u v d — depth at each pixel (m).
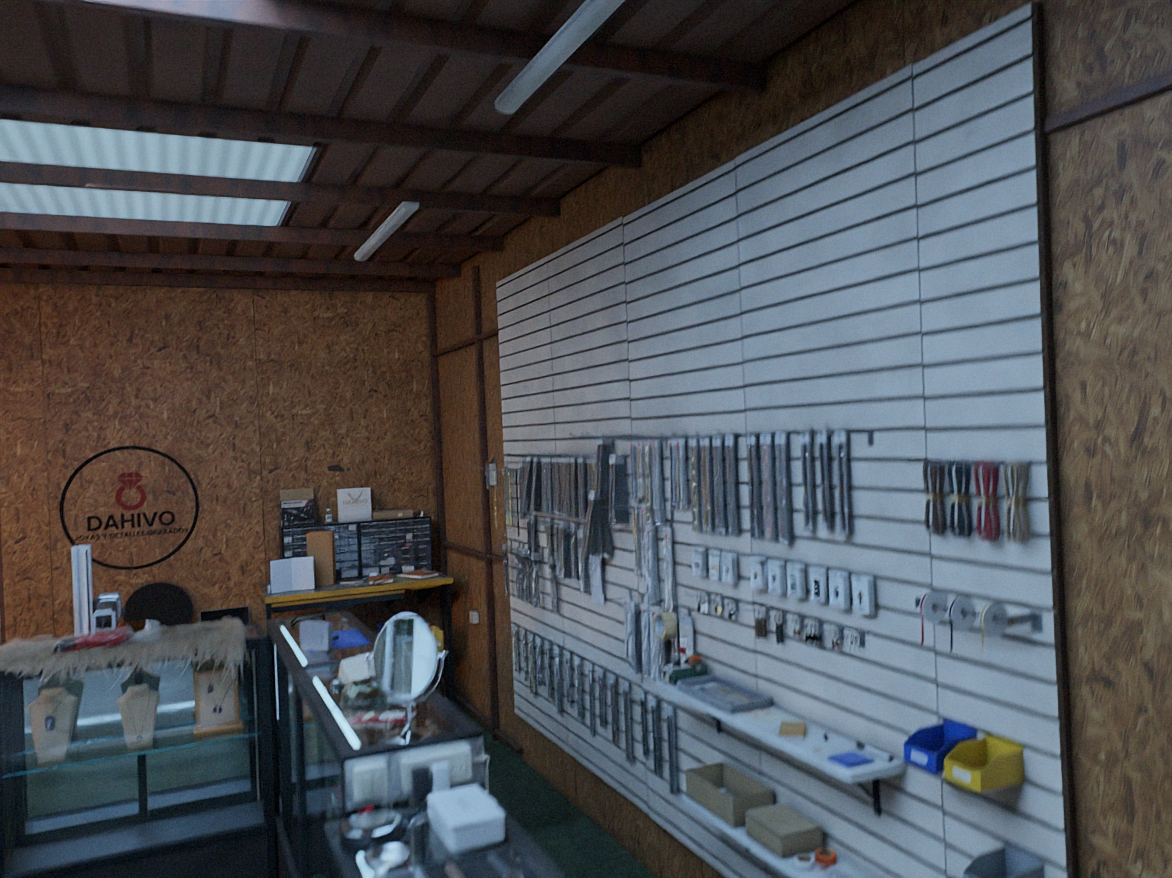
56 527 5.834
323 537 6.118
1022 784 2.142
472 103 3.266
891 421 2.471
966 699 2.279
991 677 2.207
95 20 2.513
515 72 2.964
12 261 5.145
